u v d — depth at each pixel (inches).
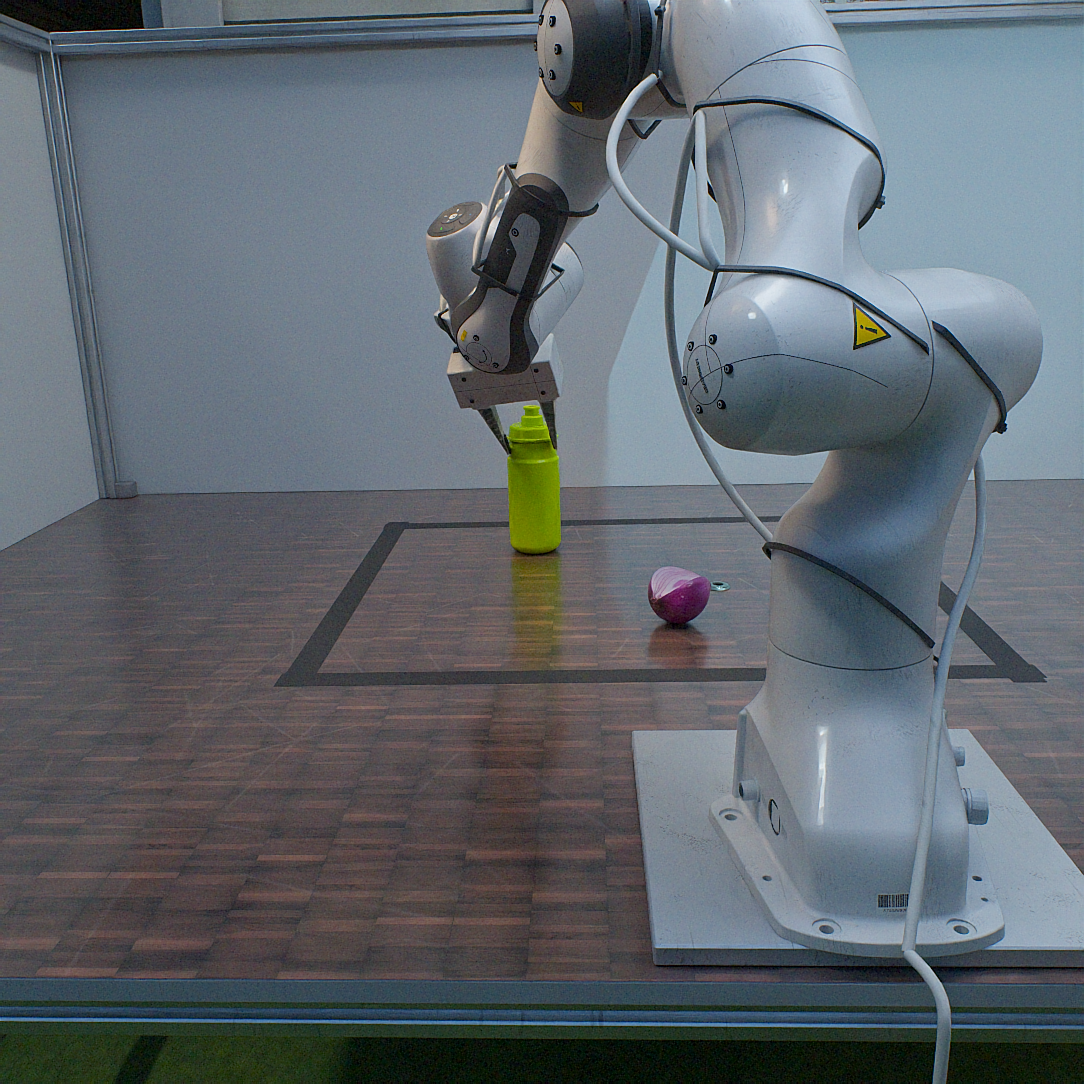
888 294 24.18
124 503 72.45
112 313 71.54
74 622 49.19
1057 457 71.63
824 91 25.57
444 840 30.32
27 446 64.59
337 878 28.63
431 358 71.50
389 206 68.84
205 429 73.53
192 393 72.86
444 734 36.90
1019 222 67.52
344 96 67.08
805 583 26.38
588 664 42.67
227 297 70.92
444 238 45.02
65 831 31.34
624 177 67.74
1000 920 24.67
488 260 40.78
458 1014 25.63
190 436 73.72
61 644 46.45
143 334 71.85
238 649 45.30
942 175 66.92
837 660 26.35
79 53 66.62
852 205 24.67
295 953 25.63
